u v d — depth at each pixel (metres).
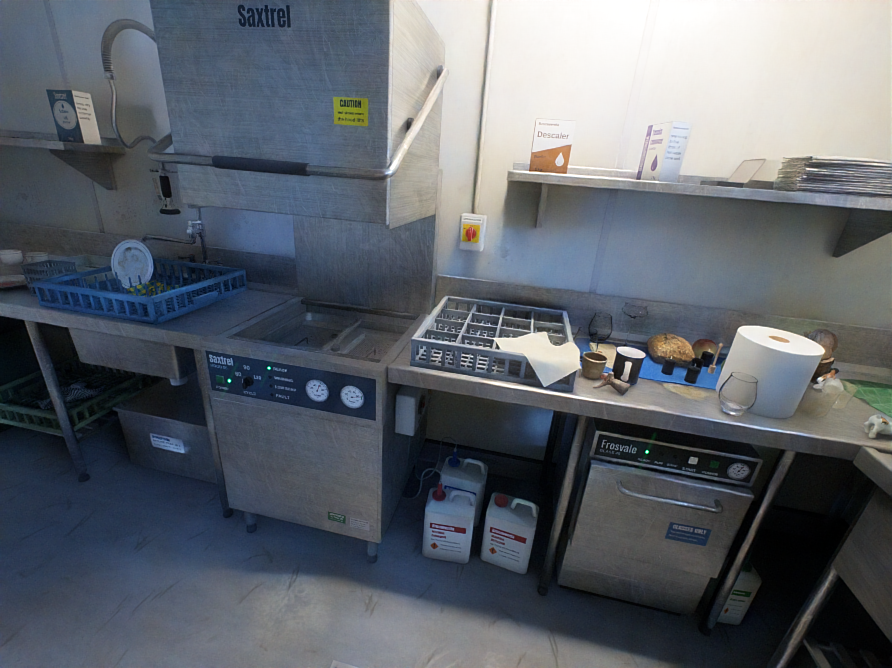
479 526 1.762
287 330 1.719
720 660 1.327
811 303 1.510
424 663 1.256
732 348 1.195
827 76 1.276
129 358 1.570
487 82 1.451
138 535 1.598
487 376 1.212
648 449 1.213
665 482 1.207
